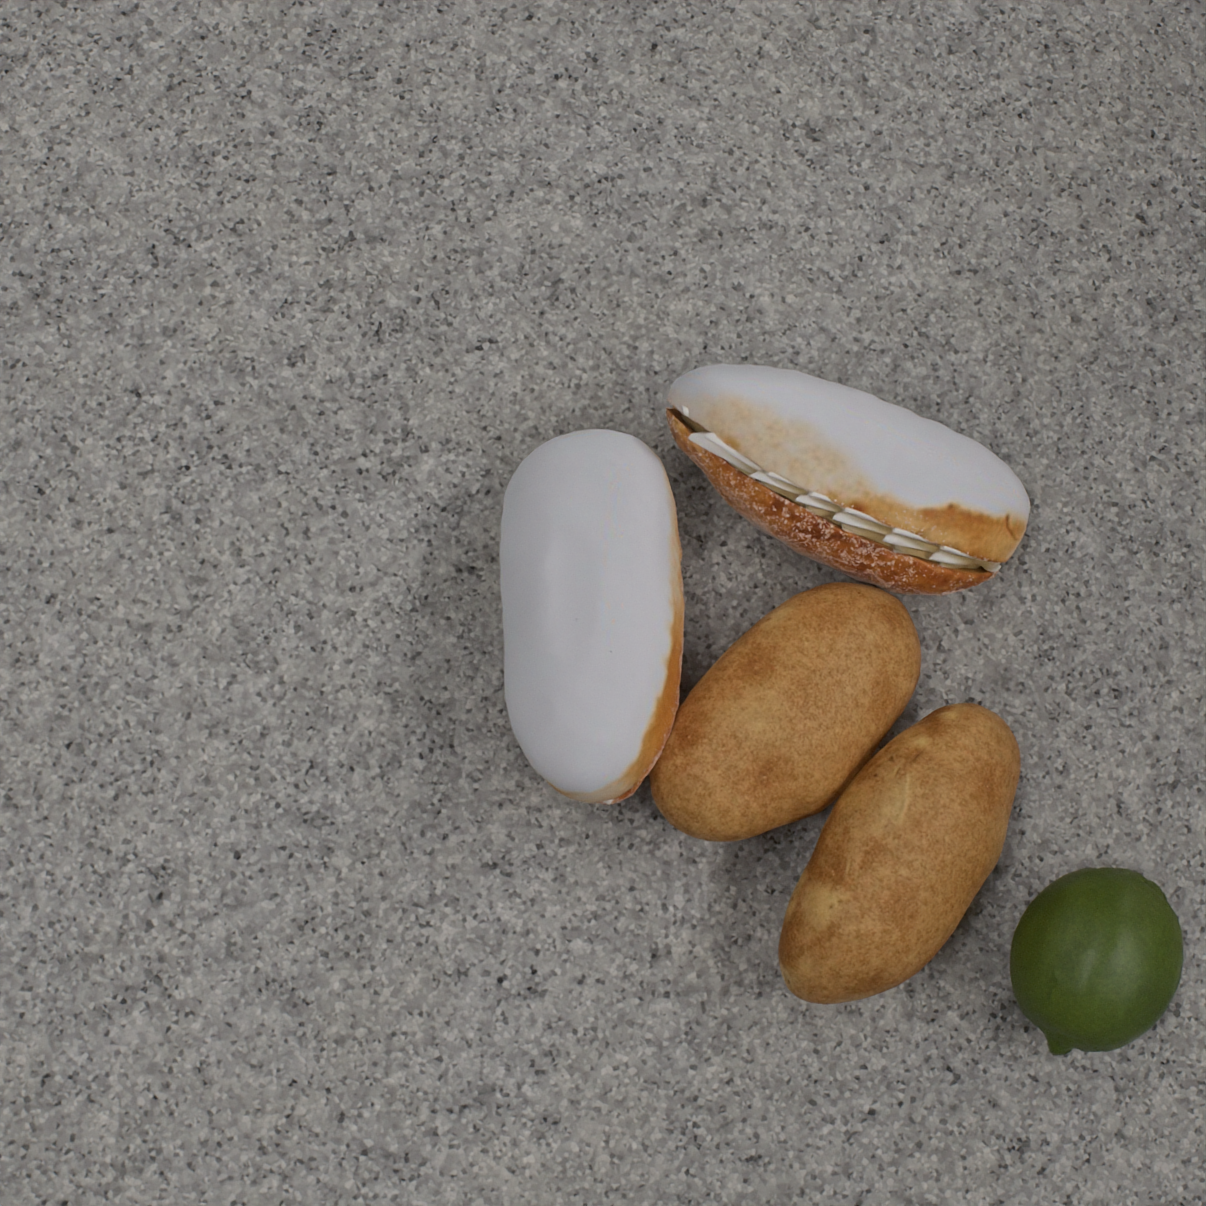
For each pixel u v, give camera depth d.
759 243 0.930
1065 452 0.923
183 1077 0.814
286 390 0.887
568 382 0.903
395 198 0.914
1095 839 0.881
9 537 0.857
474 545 0.880
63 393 0.875
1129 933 0.809
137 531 0.864
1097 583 0.910
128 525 0.864
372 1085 0.822
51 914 0.823
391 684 0.861
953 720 0.831
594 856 0.854
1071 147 0.960
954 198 0.947
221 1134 0.810
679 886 0.855
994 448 0.919
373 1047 0.825
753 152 0.940
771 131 0.944
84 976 0.819
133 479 0.869
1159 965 0.812
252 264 0.899
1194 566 0.917
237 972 0.826
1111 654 0.902
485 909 0.844
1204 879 0.883
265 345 0.891
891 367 0.923
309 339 0.894
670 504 0.842
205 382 0.883
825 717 0.822
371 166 0.916
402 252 0.908
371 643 0.865
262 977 0.827
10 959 0.817
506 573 0.836
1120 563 0.913
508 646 0.824
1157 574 0.914
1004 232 0.946
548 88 0.936
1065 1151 0.848
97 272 0.889
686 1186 0.827
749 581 0.891
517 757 0.860
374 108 0.923
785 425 0.834
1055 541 0.912
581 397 0.902
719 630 0.884
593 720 0.793
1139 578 0.913
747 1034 0.844
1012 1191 0.841
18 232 0.890
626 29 0.948
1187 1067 0.862
